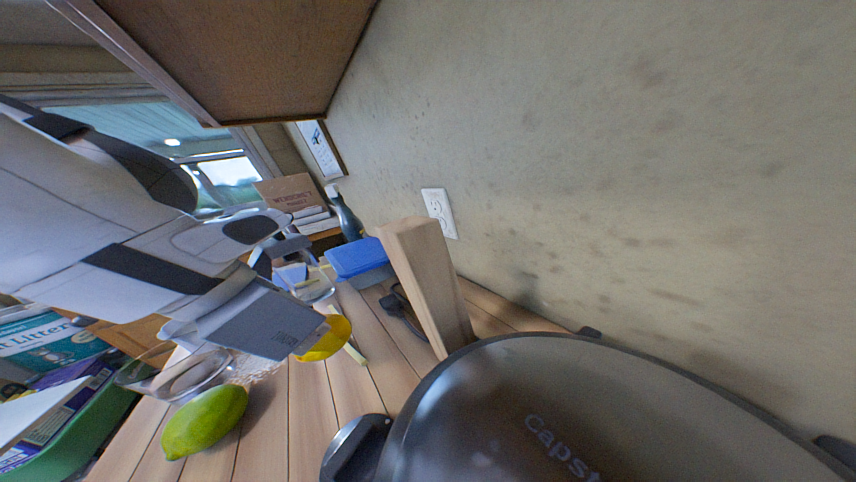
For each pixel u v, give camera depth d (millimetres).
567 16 136
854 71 83
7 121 105
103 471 219
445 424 119
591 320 243
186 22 221
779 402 151
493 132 219
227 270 165
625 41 123
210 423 210
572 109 158
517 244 274
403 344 303
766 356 144
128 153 187
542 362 141
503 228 279
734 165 115
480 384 135
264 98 430
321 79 398
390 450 117
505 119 202
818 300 116
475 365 149
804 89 92
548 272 257
